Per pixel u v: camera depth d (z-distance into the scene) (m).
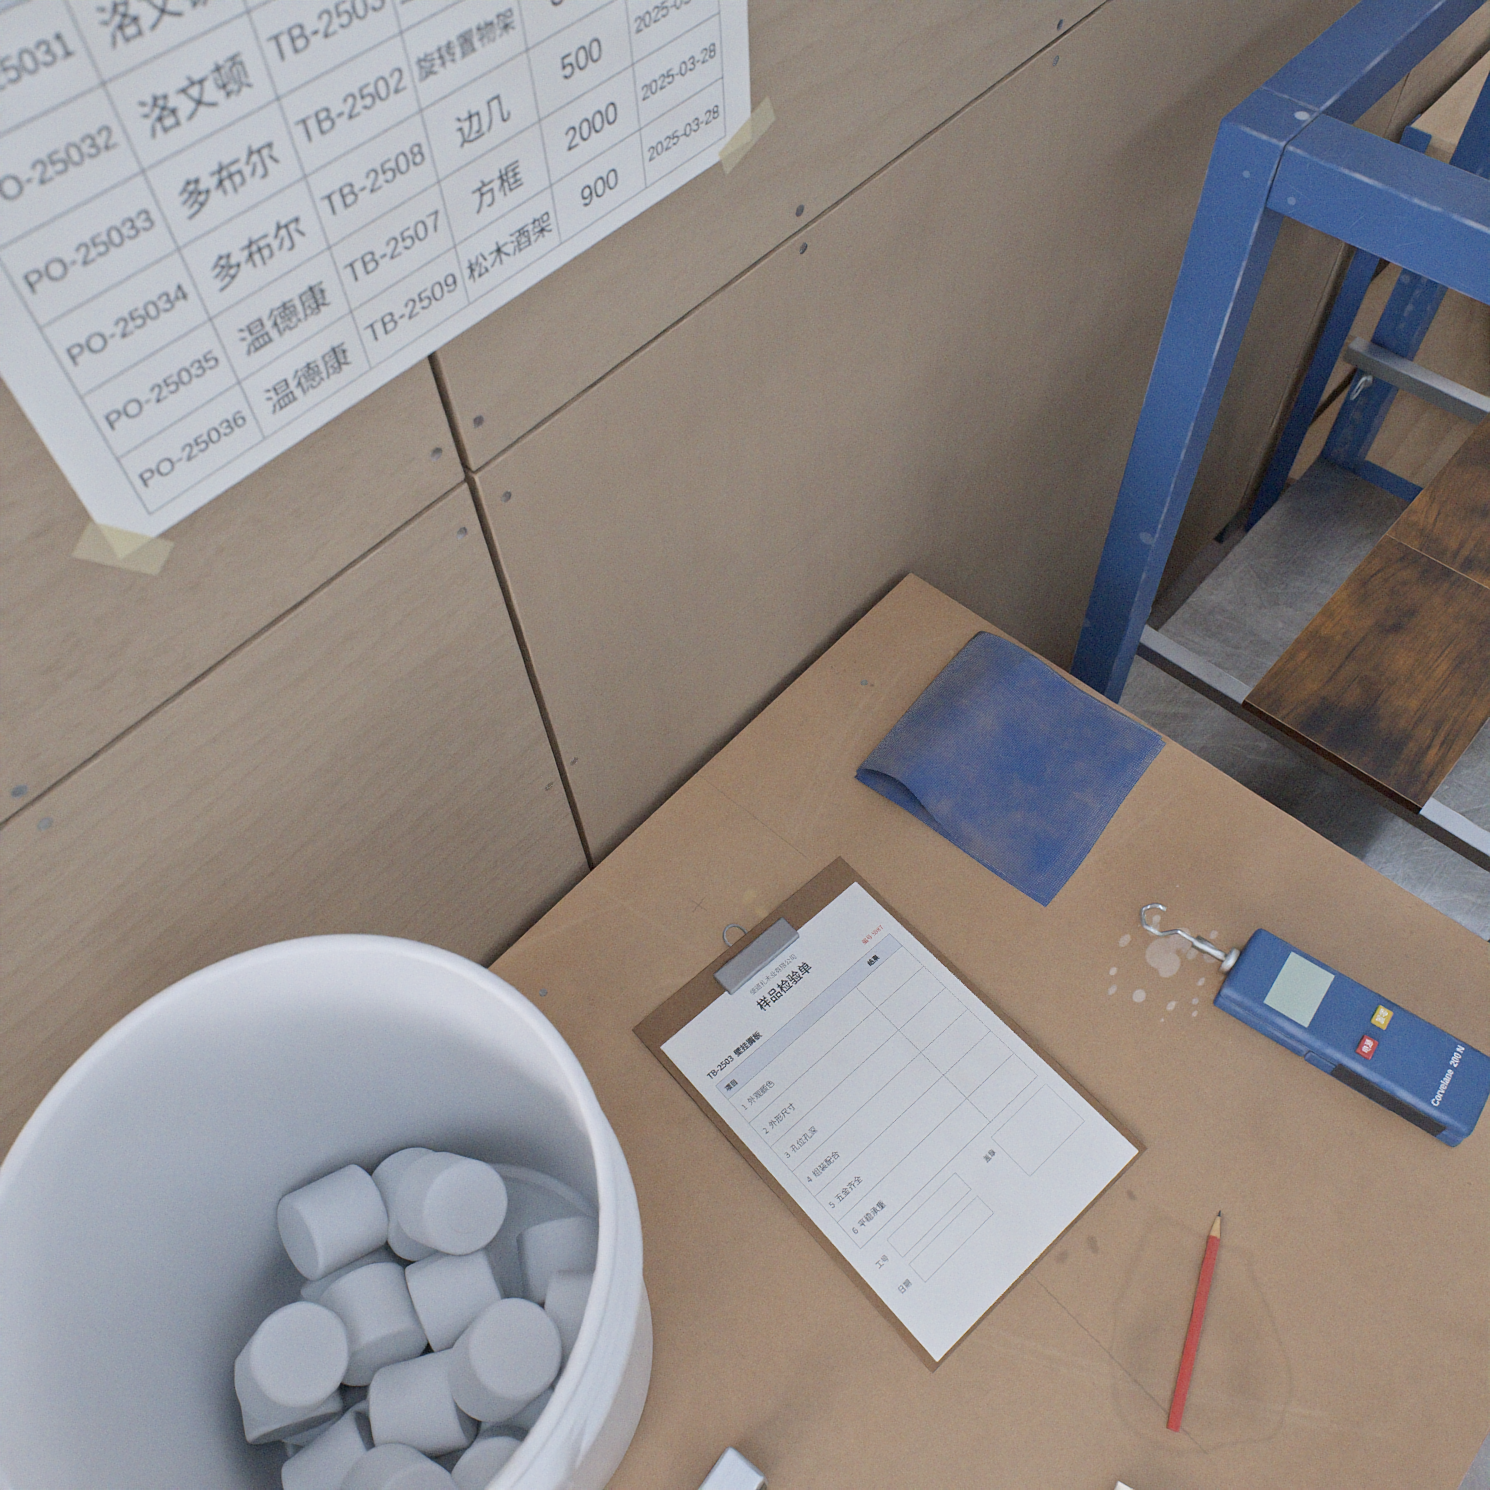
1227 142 0.939
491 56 0.595
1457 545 1.493
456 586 0.791
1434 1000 1.026
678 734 1.129
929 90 0.872
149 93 0.490
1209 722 1.643
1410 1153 0.964
